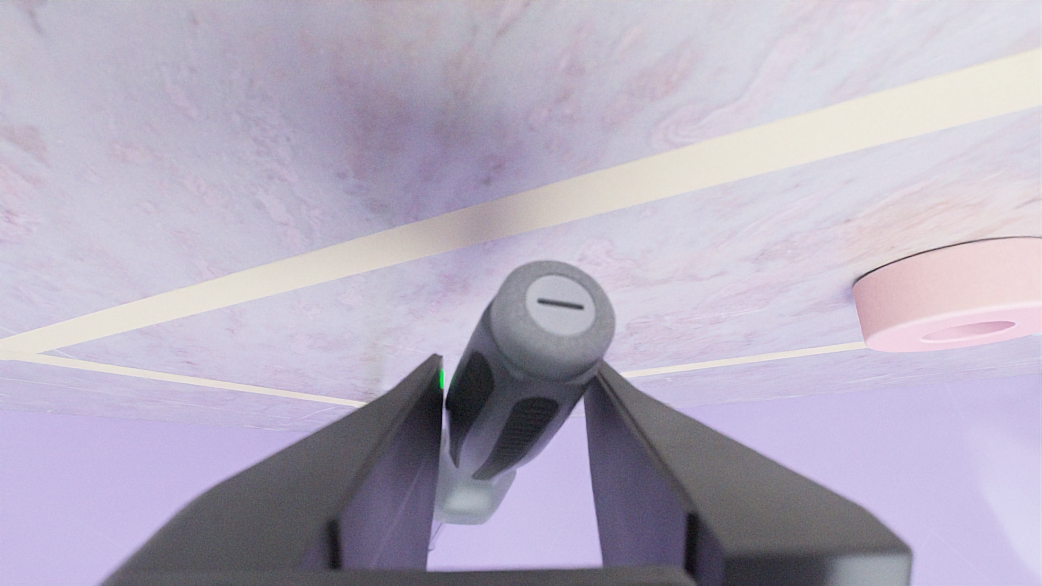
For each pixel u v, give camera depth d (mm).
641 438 85
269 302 225
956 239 191
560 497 665
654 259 197
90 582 486
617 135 125
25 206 144
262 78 103
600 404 111
